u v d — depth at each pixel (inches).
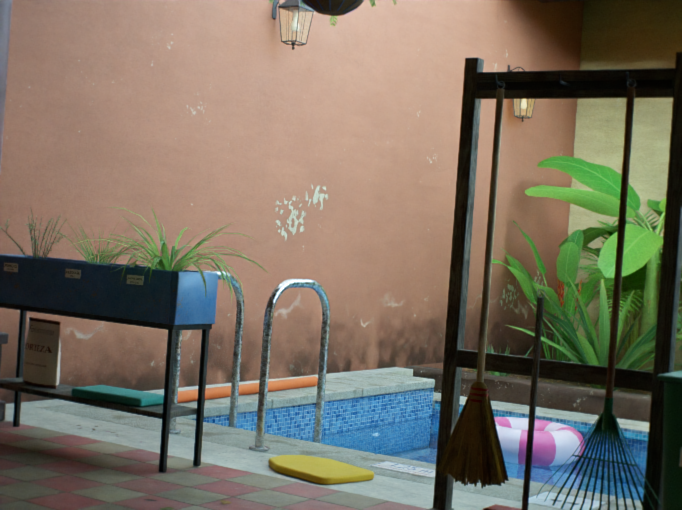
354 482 174.57
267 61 288.95
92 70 239.25
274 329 298.86
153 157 256.52
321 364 210.61
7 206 222.84
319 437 210.80
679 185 137.62
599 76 143.55
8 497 148.52
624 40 449.62
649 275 374.05
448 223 375.04
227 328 282.55
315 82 307.04
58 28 230.64
